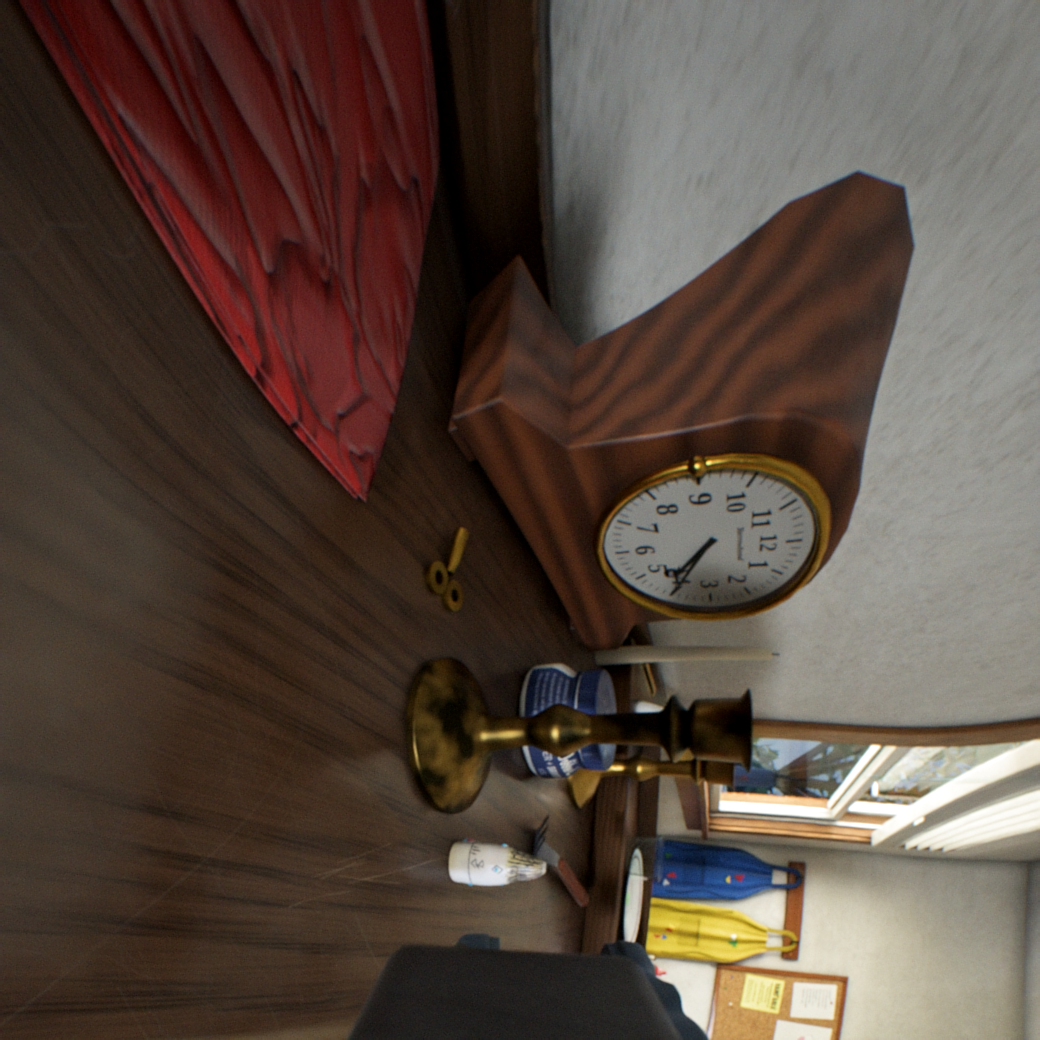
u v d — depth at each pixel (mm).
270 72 136
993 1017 1439
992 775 790
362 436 174
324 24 153
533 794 398
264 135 133
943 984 1513
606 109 225
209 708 143
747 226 245
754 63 221
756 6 215
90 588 101
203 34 121
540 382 225
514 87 205
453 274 229
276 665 165
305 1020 194
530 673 360
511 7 197
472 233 229
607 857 563
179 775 136
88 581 100
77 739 105
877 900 1673
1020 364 298
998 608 457
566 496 278
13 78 96
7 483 87
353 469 174
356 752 210
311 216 145
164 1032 136
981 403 309
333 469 167
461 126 211
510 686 344
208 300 118
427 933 273
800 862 1844
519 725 248
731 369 204
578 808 509
